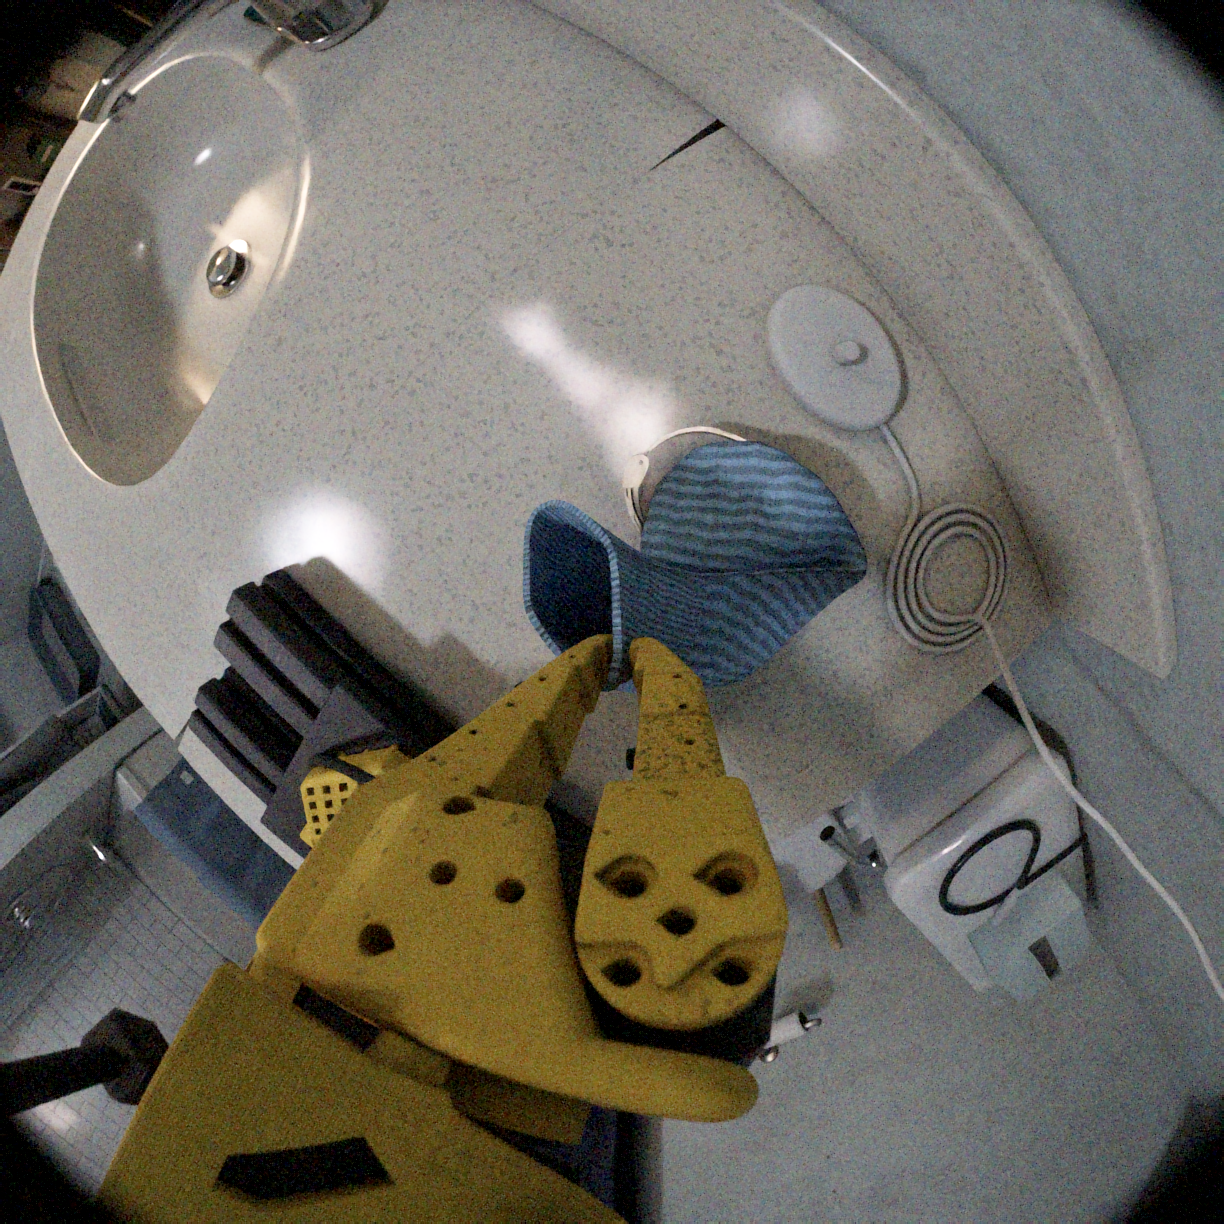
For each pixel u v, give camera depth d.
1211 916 0.114
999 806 0.305
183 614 0.226
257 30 0.088
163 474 0.199
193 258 0.259
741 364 0.183
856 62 0.068
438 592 0.217
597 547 0.167
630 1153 0.596
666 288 0.173
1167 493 0.099
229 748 0.210
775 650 0.201
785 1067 0.658
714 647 0.163
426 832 0.050
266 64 0.107
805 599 0.181
